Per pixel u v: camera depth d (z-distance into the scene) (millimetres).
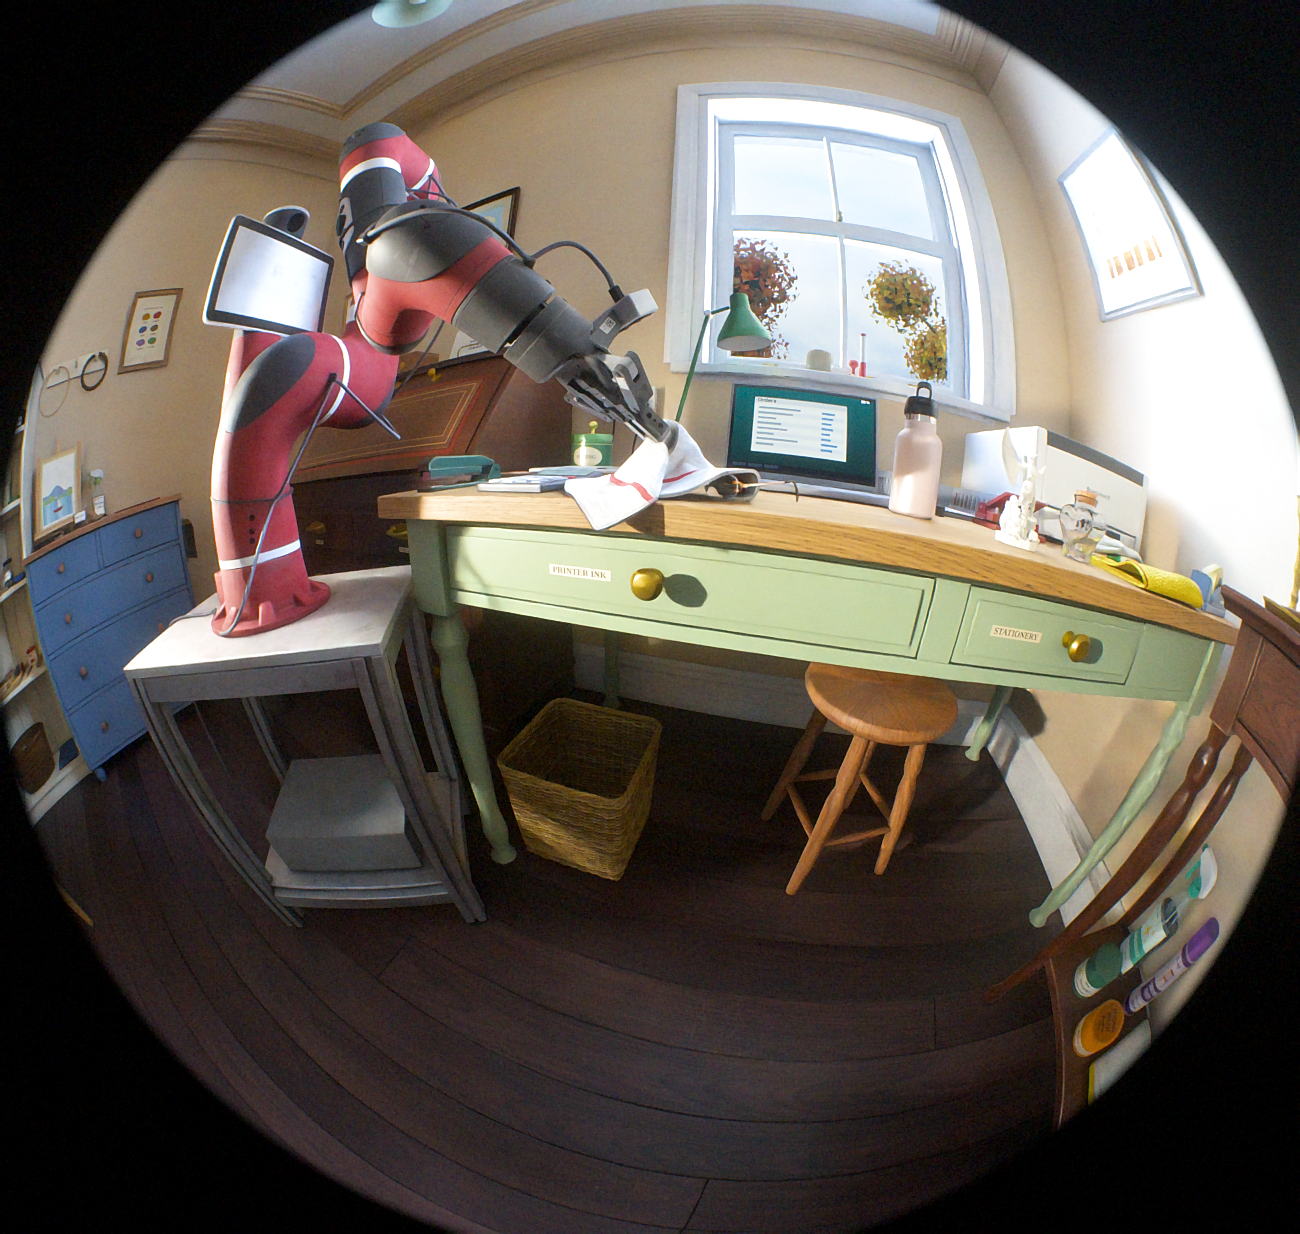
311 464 952
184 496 915
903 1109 173
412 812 446
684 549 410
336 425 444
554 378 989
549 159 828
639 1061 355
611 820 631
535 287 260
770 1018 425
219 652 292
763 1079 309
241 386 253
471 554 484
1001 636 334
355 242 248
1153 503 404
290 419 329
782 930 603
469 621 902
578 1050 366
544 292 266
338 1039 236
